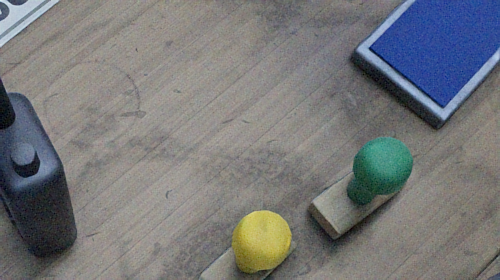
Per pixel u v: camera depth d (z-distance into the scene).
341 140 0.480
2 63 0.496
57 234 0.425
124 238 0.464
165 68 0.494
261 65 0.495
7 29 0.501
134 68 0.495
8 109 0.346
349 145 0.479
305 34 0.501
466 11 0.487
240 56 0.497
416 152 0.478
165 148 0.479
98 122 0.484
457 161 0.476
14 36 0.502
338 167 0.475
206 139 0.481
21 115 0.360
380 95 0.489
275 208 0.468
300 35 0.501
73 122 0.484
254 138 0.481
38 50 0.499
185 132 0.482
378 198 0.448
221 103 0.487
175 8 0.507
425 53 0.478
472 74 0.474
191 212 0.468
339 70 0.494
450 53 0.478
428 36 0.482
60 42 0.500
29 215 0.378
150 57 0.497
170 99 0.488
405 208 0.468
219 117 0.485
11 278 0.457
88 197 0.471
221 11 0.506
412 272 0.457
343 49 0.498
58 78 0.493
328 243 0.462
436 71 0.475
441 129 0.482
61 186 0.365
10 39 0.501
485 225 0.465
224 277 0.436
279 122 0.484
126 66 0.495
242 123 0.484
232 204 0.469
